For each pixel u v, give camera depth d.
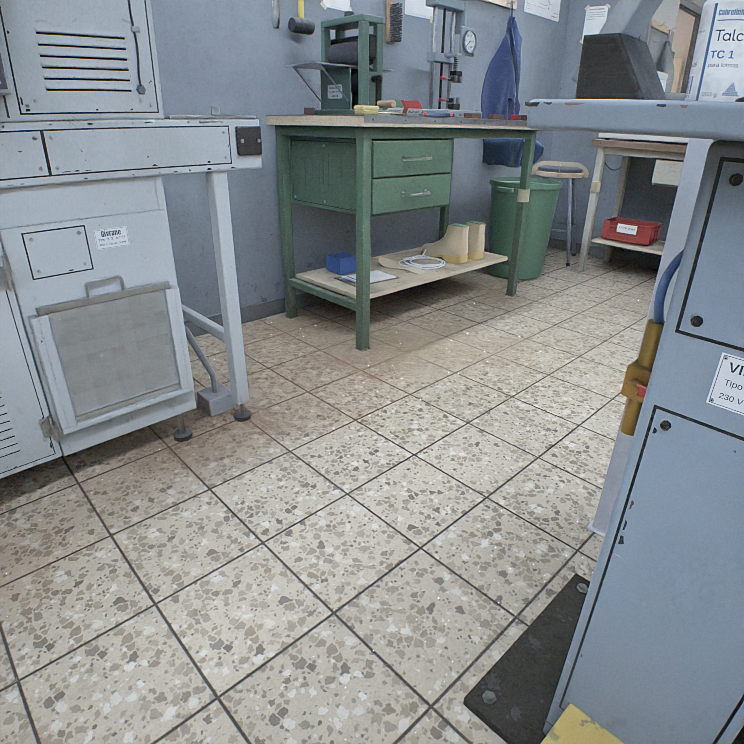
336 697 0.827
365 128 1.731
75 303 1.131
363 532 1.174
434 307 2.591
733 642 0.495
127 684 0.833
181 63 1.803
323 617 0.967
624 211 3.440
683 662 0.543
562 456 1.453
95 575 1.039
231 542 1.136
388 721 0.793
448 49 2.674
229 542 1.136
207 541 1.137
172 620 0.950
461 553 1.120
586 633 0.634
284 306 2.476
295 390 1.782
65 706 0.792
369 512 1.235
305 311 2.507
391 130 1.818
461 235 2.506
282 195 2.177
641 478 0.522
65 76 0.977
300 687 0.841
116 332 1.220
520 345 2.172
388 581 1.048
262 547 1.125
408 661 0.888
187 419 1.598
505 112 2.991
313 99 2.225
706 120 0.343
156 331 1.291
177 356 1.339
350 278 2.275
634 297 2.814
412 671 0.871
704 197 0.409
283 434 1.533
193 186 1.988
